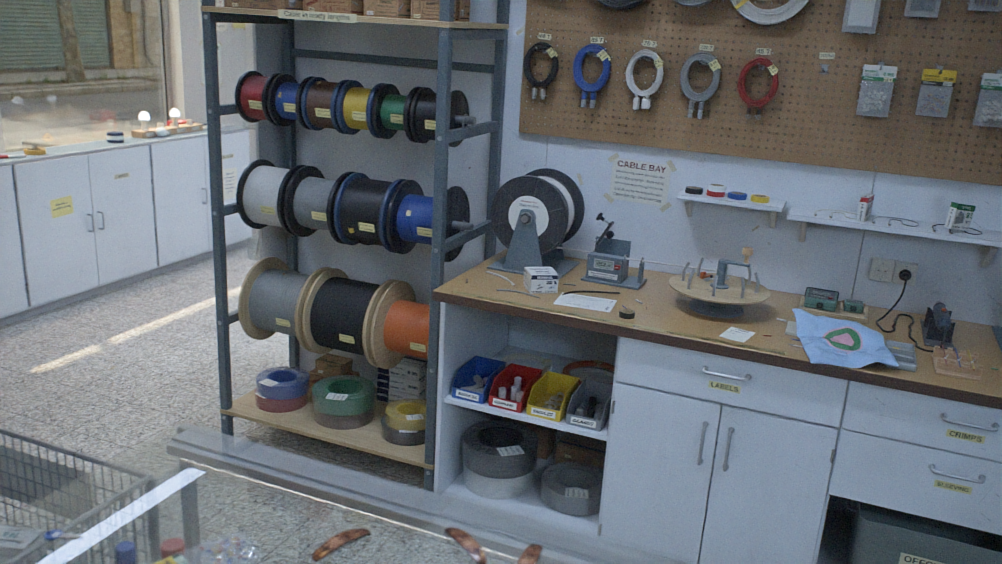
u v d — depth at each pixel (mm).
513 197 2892
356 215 3020
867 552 2454
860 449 2341
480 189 3259
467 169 3258
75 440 3389
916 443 2279
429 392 2985
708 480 2537
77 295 4898
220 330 3282
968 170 2593
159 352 4273
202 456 1500
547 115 3055
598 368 3149
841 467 2374
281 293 3288
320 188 3117
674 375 2492
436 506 1375
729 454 2491
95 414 3607
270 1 2881
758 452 2455
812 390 2349
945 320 2445
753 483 2486
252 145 6850
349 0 2805
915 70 2577
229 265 5739
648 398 2542
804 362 2314
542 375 3092
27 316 4613
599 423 2689
